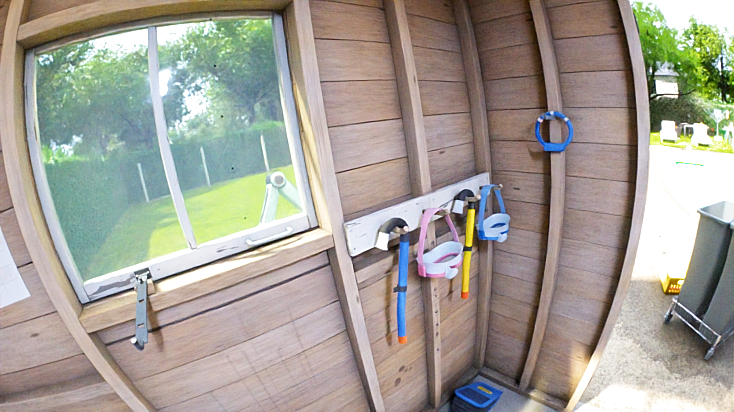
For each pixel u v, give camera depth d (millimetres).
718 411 402
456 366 1293
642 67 523
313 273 730
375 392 882
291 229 670
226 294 596
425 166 855
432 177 952
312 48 589
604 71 650
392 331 950
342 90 708
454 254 894
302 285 715
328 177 666
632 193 691
